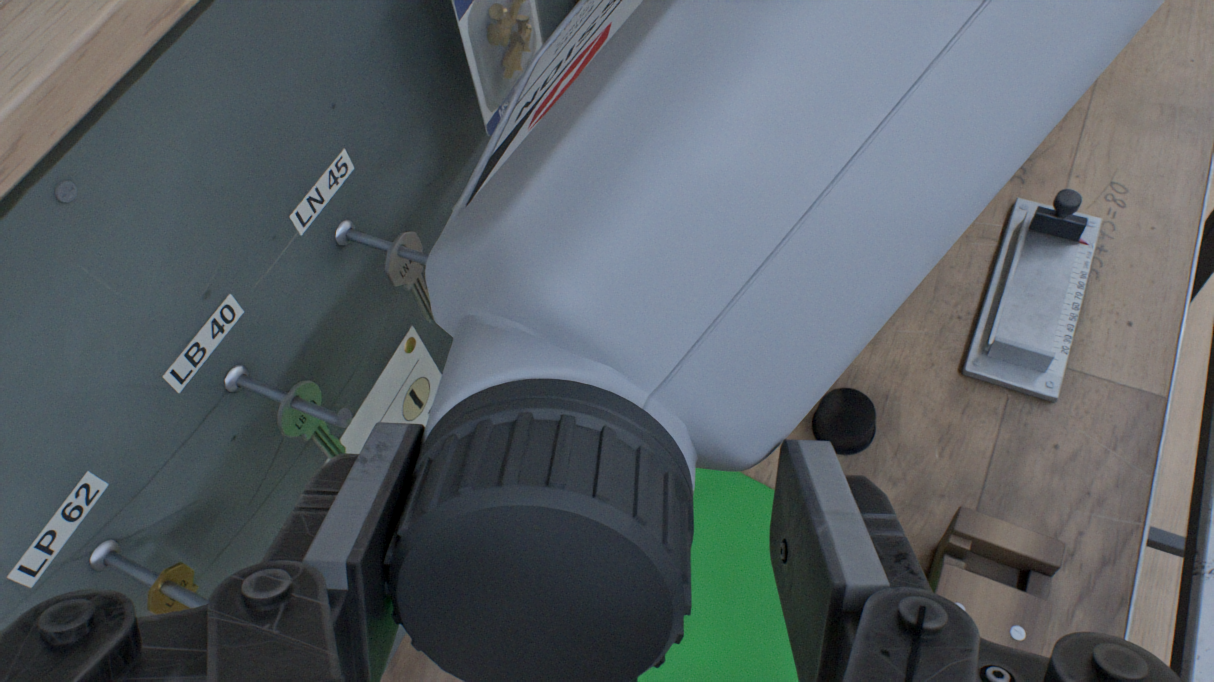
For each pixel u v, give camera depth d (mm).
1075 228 680
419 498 117
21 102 241
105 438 317
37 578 307
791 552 129
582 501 108
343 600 106
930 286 695
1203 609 550
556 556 111
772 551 144
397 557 115
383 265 440
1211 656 536
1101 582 566
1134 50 801
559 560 112
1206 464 611
